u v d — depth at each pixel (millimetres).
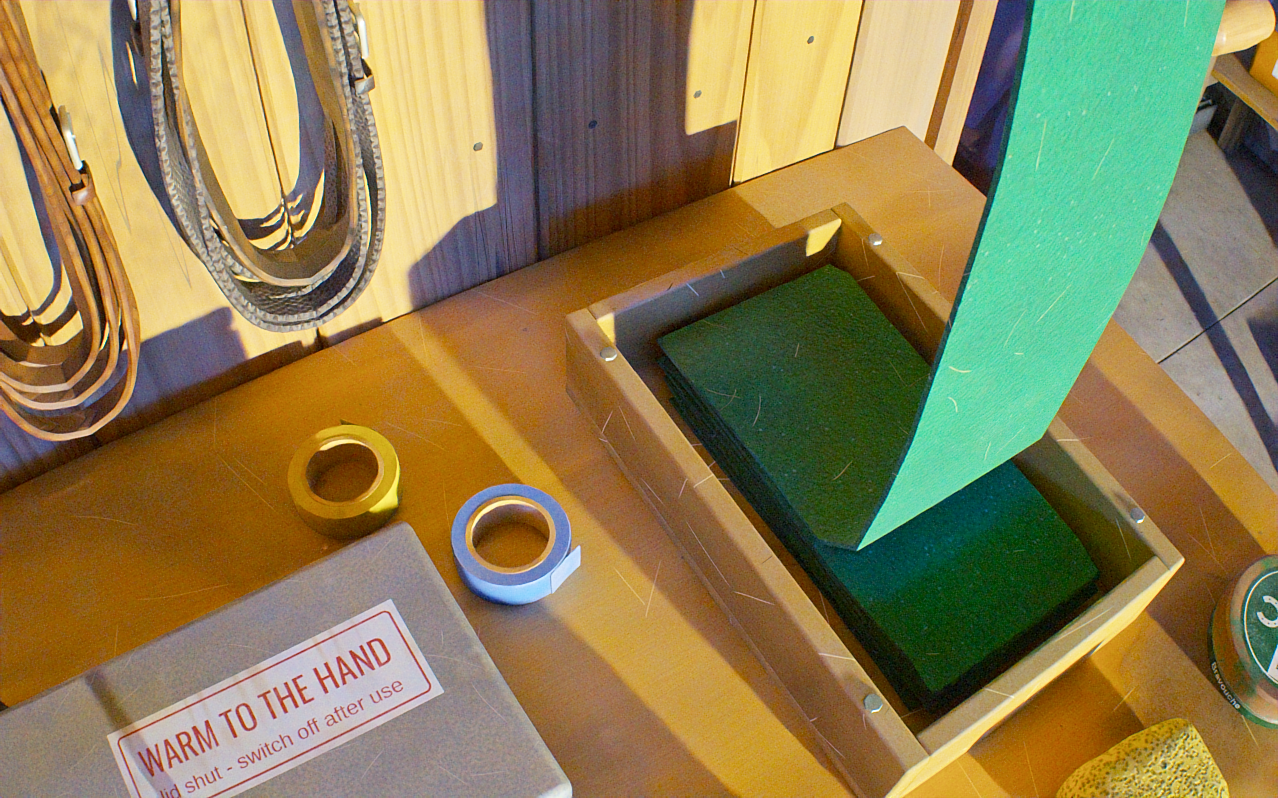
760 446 489
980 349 344
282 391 550
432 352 571
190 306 498
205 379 538
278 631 391
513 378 563
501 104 521
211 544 490
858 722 398
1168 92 303
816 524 463
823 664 407
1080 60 264
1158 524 521
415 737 369
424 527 504
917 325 543
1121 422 563
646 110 580
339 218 471
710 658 469
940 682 426
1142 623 484
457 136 520
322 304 476
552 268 614
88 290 390
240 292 445
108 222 402
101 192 423
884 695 451
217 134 440
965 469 433
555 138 558
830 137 687
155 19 329
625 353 542
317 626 394
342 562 412
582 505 516
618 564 497
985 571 457
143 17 333
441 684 383
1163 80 296
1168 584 498
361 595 404
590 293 603
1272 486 1589
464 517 487
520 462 530
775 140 659
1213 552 510
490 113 521
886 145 702
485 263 597
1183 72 301
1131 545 454
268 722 367
